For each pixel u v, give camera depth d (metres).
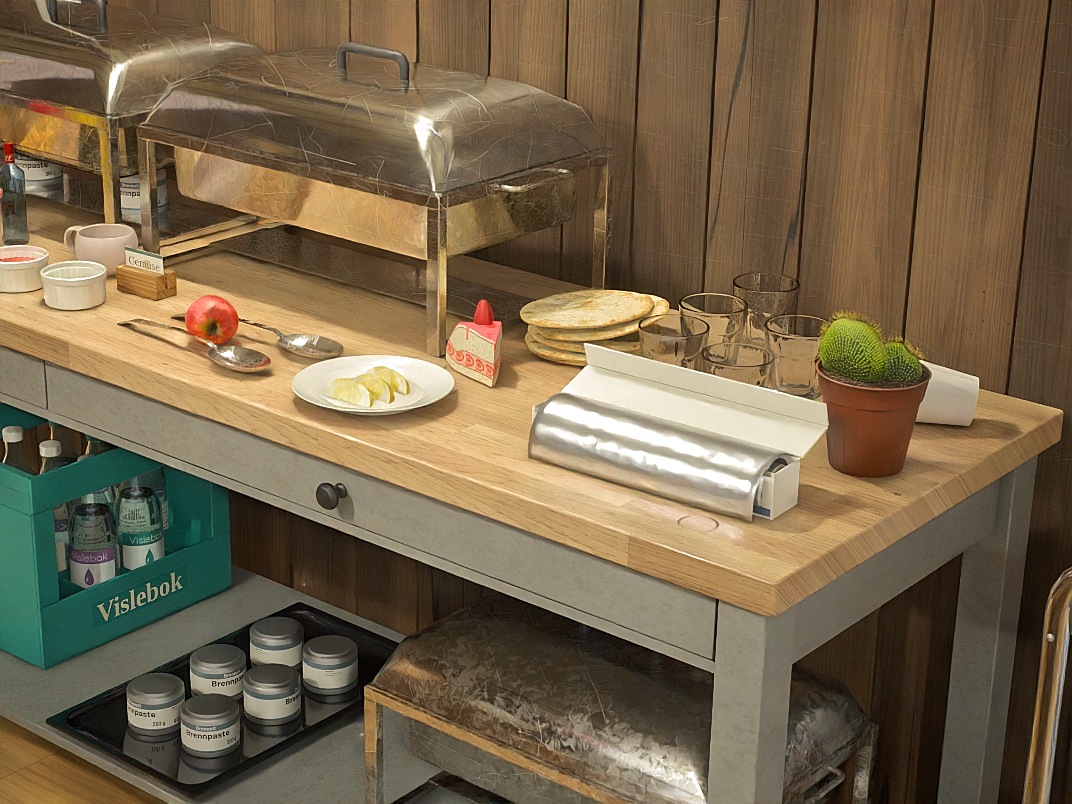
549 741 2.550
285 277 2.956
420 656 2.683
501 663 2.631
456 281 2.906
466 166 2.611
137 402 2.673
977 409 2.505
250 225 3.212
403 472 2.328
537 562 2.283
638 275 2.960
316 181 2.737
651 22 2.826
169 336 2.698
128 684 3.031
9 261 2.901
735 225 2.827
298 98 2.747
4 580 3.195
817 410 2.227
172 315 2.781
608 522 2.159
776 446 2.220
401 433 2.388
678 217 2.886
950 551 2.438
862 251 2.708
